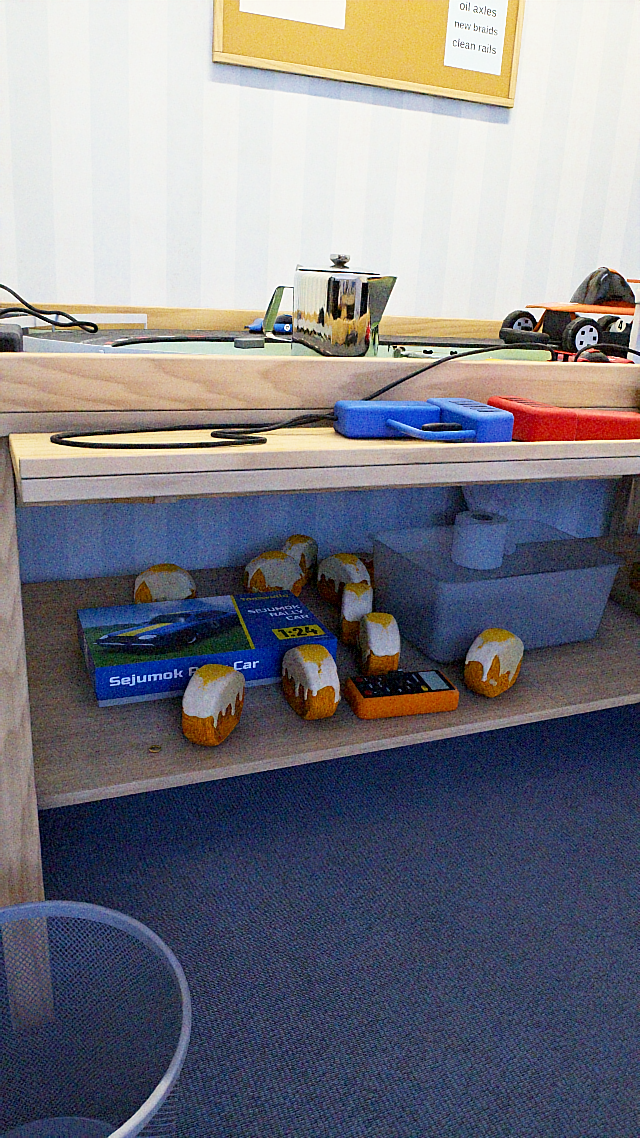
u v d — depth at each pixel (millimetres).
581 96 1701
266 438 663
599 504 2093
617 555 1548
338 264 1085
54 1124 801
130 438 654
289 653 1098
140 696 1105
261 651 1149
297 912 1129
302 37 1448
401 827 1319
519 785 1448
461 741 1578
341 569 1433
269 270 1581
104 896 1137
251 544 1762
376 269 1661
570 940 1105
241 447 643
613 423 722
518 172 1705
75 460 524
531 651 1330
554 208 1765
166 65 1395
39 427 661
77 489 530
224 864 1214
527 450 654
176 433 683
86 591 1467
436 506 1908
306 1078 891
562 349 1322
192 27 1389
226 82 1439
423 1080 896
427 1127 844
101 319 1392
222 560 1749
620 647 1363
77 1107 799
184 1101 857
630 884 1216
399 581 1604
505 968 1053
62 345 874
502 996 1010
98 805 1329
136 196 1448
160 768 963
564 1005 1001
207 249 1524
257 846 1256
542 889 1198
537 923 1132
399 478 618
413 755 1522
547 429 703
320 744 1033
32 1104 842
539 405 732
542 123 1689
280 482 583
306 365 729
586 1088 894
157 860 1213
